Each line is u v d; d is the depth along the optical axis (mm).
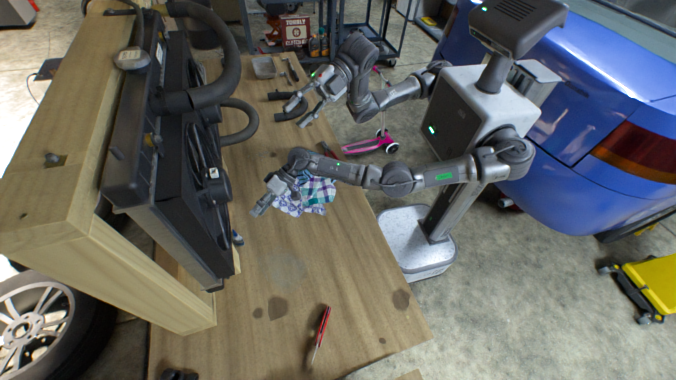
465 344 1500
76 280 400
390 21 4272
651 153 1040
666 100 989
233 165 1128
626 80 1039
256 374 696
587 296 1720
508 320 1595
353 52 626
